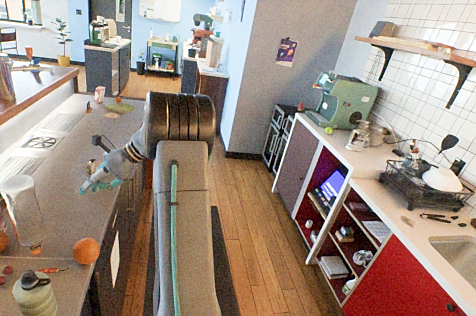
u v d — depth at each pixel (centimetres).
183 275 31.6
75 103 179.6
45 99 151.1
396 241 127.9
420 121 185.3
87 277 71.7
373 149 196.2
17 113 120.2
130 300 154.1
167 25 604.5
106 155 66.5
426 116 180.8
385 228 154.3
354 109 215.8
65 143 131.5
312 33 274.8
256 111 310.8
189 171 34.1
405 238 120.3
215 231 218.5
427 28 182.8
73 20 564.8
